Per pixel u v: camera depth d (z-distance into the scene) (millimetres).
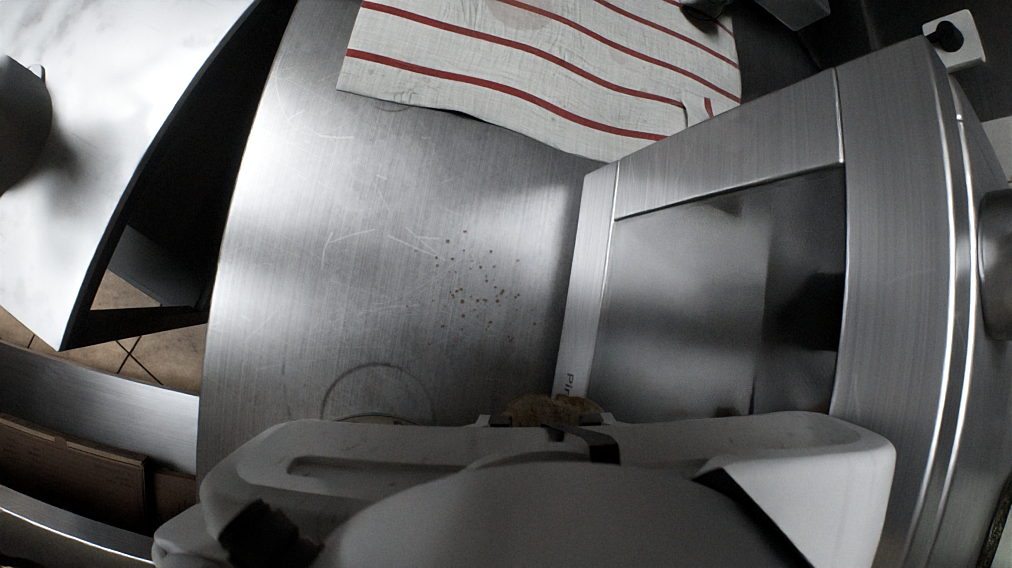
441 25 344
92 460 625
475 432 145
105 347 923
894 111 122
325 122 314
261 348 299
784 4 443
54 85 345
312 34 308
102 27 365
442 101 342
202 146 817
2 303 326
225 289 290
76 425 706
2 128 267
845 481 76
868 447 81
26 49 319
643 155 290
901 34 410
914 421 105
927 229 110
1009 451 174
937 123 105
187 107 446
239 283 293
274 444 127
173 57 407
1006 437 159
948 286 101
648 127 413
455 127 349
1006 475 179
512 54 366
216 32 425
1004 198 99
